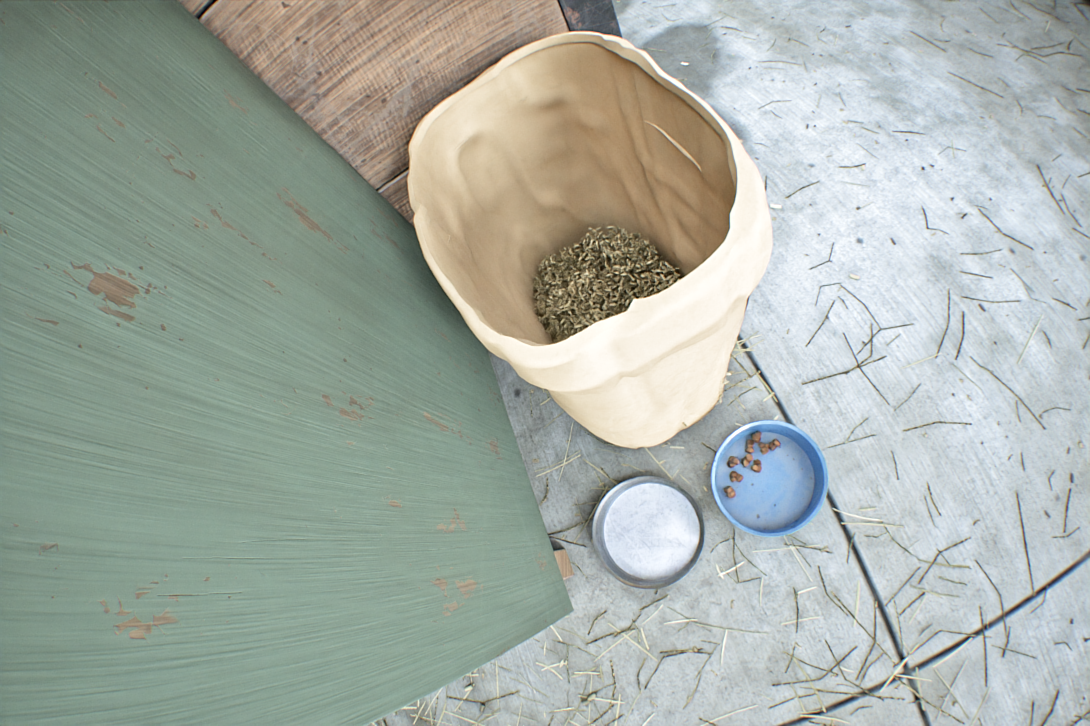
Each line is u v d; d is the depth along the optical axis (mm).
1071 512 292
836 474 439
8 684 56
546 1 363
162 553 120
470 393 479
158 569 116
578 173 550
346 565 203
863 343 472
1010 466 346
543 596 394
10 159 101
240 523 159
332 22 318
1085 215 359
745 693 394
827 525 425
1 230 96
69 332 116
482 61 405
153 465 132
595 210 618
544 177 545
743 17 755
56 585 82
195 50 243
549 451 598
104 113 153
